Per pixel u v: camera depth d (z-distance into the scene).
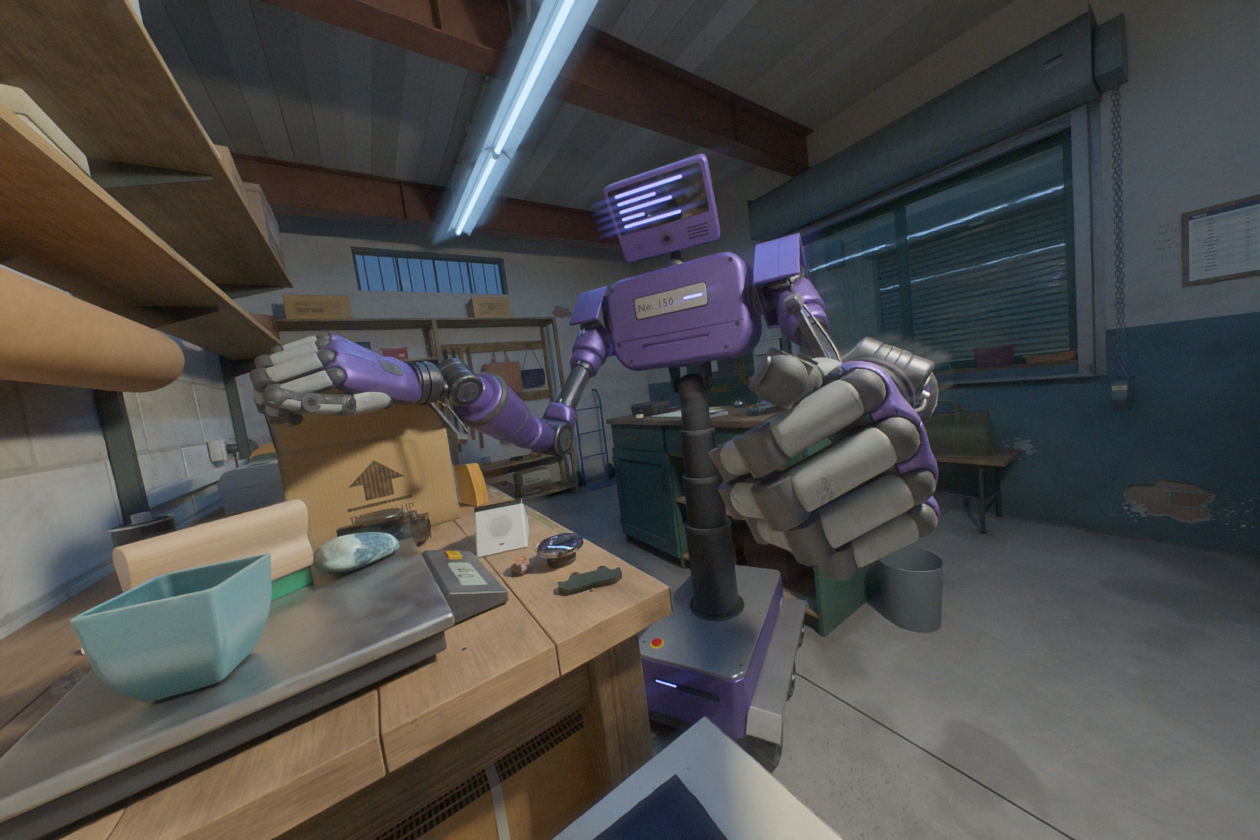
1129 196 1.991
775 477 0.256
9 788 0.261
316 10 1.489
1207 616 1.509
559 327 4.825
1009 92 2.061
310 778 0.307
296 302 3.144
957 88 2.249
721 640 1.295
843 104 2.933
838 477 0.244
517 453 4.525
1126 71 1.874
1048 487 2.389
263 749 0.333
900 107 2.714
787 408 0.245
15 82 0.714
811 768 1.129
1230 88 1.730
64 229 0.595
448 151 2.900
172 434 1.244
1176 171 1.870
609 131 2.902
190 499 1.286
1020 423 2.450
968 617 1.668
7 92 0.466
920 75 2.599
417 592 0.470
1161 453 2.027
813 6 2.090
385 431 0.852
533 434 1.136
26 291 0.491
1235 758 1.021
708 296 1.241
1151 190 1.935
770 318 1.307
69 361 0.574
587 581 0.534
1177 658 1.341
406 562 0.569
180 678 0.327
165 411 1.227
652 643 1.310
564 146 3.014
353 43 1.978
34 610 0.675
